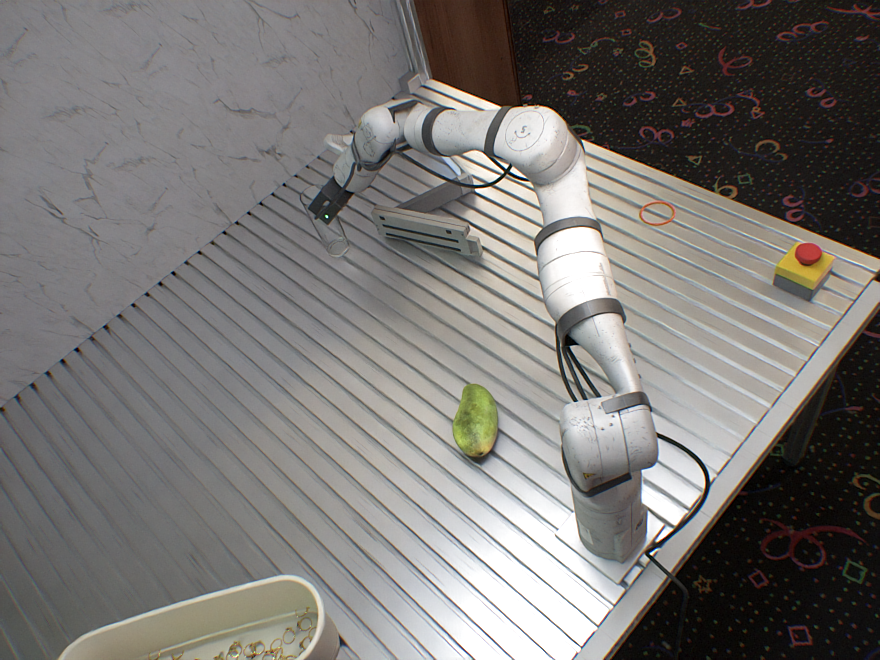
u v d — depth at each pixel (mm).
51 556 1300
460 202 1613
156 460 1361
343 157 1322
